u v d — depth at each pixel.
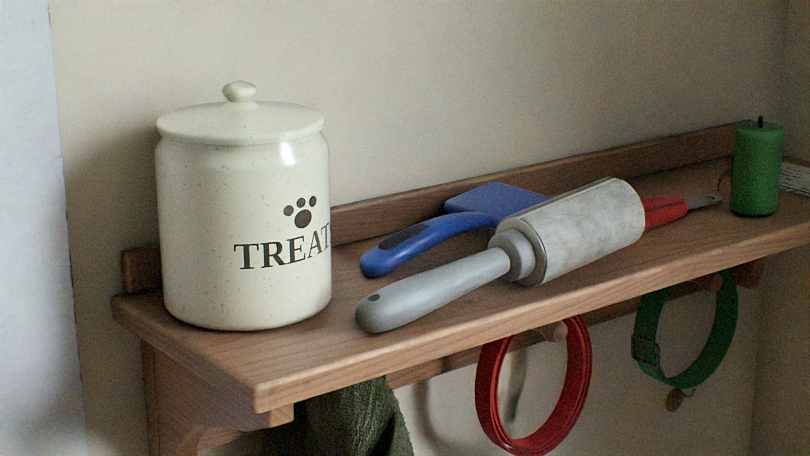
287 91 0.917
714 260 0.958
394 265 0.897
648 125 1.163
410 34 0.972
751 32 1.221
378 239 0.982
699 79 1.191
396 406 0.909
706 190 1.113
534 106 1.070
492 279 0.851
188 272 0.794
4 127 0.777
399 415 0.908
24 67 0.776
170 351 0.806
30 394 0.831
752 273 1.244
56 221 0.813
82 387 0.874
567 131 1.101
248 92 0.797
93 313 0.865
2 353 0.812
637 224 0.907
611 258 0.939
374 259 0.893
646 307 1.147
